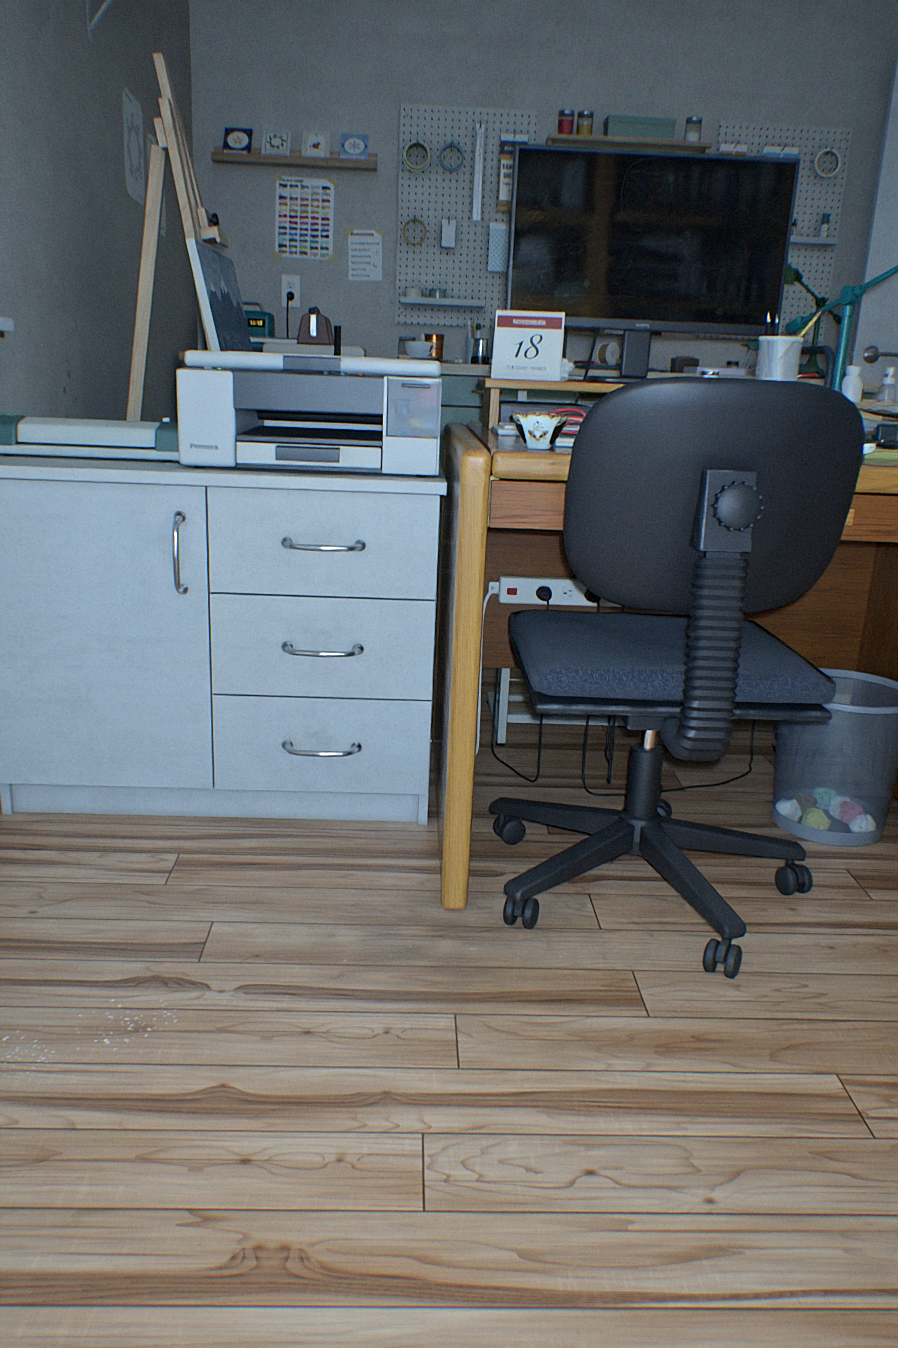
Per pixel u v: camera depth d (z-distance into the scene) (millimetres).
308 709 1911
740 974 1551
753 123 3837
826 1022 1444
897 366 3980
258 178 3859
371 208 3901
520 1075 1308
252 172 3853
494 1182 1135
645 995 1488
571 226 1966
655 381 1303
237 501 1797
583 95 3814
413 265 3942
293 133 3819
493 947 1594
